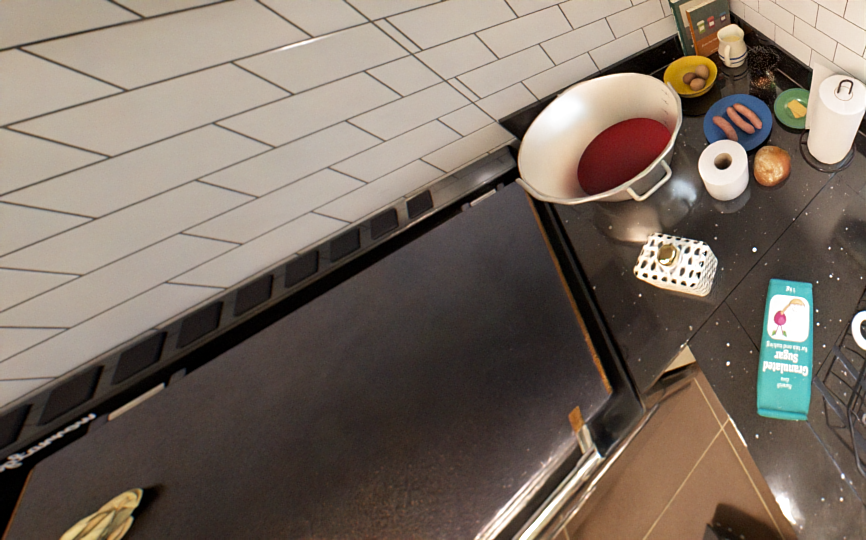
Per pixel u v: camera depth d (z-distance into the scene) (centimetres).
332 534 36.6
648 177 62.5
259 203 50.0
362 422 42.7
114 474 38.7
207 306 49.6
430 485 39.4
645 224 65.6
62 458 39.3
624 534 87.7
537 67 70.7
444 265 56.0
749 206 69.4
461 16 55.9
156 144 40.3
